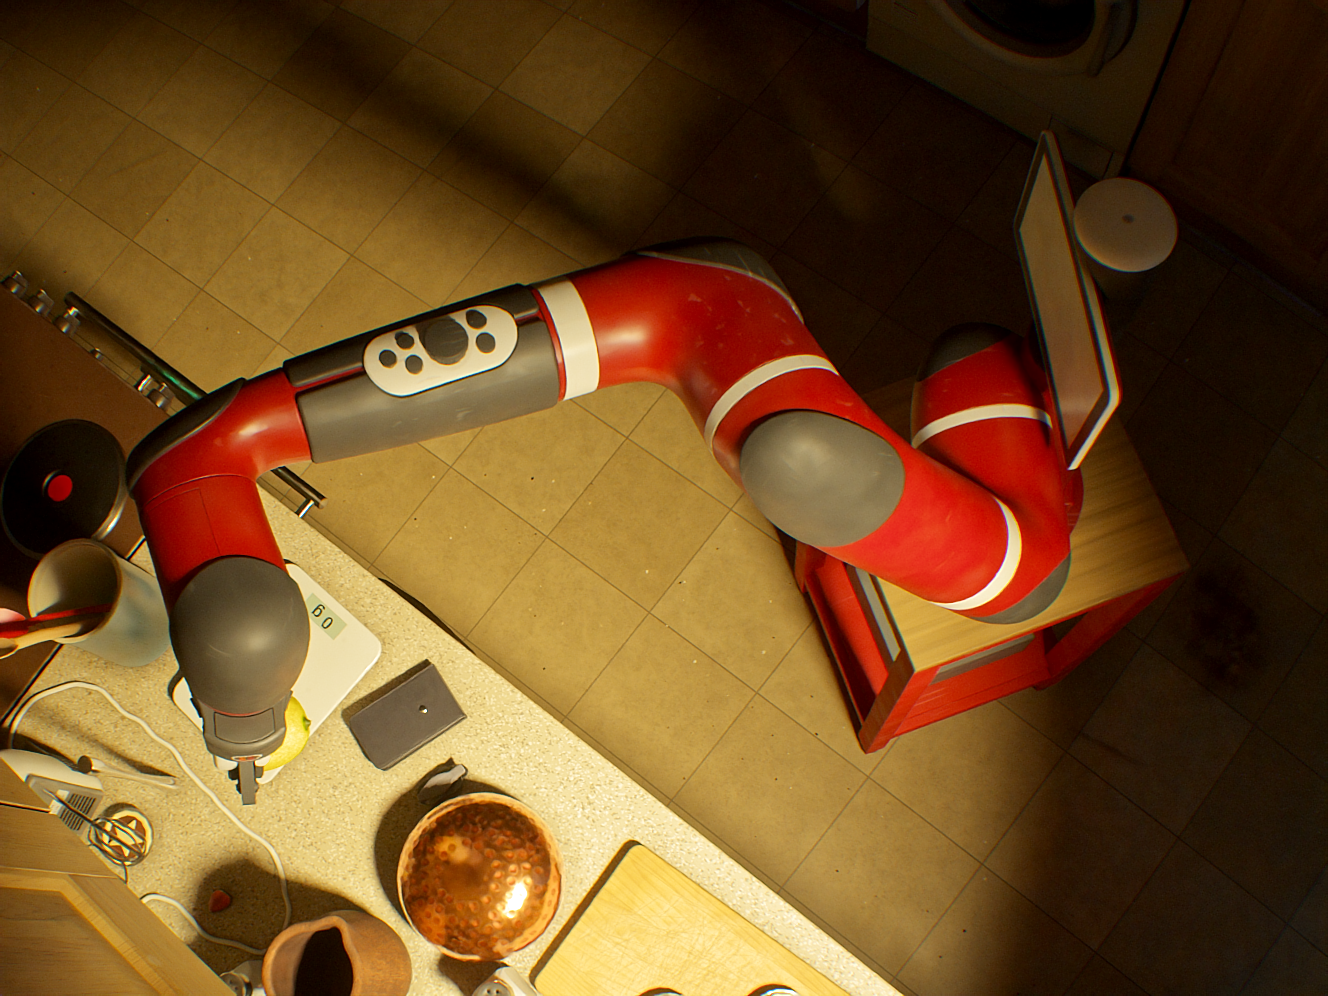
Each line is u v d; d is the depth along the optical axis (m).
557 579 2.329
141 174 2.763
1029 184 1.006
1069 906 1.997
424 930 1.259
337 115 2.665
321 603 1.417
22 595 1.546
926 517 0.865
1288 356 2.073
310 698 1.398
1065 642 1.810
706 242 0.856
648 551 2.298
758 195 2.388
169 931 0.808
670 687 2.238
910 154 2.329
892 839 2.092
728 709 2.205
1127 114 1.990
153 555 0.818
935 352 1.125
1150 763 2.009
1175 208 2.147
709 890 1.270
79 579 1.430
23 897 0.698
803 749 2.159
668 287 0.843
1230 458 2.069
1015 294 2.224
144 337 2.664
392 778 1.375
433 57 2.638
